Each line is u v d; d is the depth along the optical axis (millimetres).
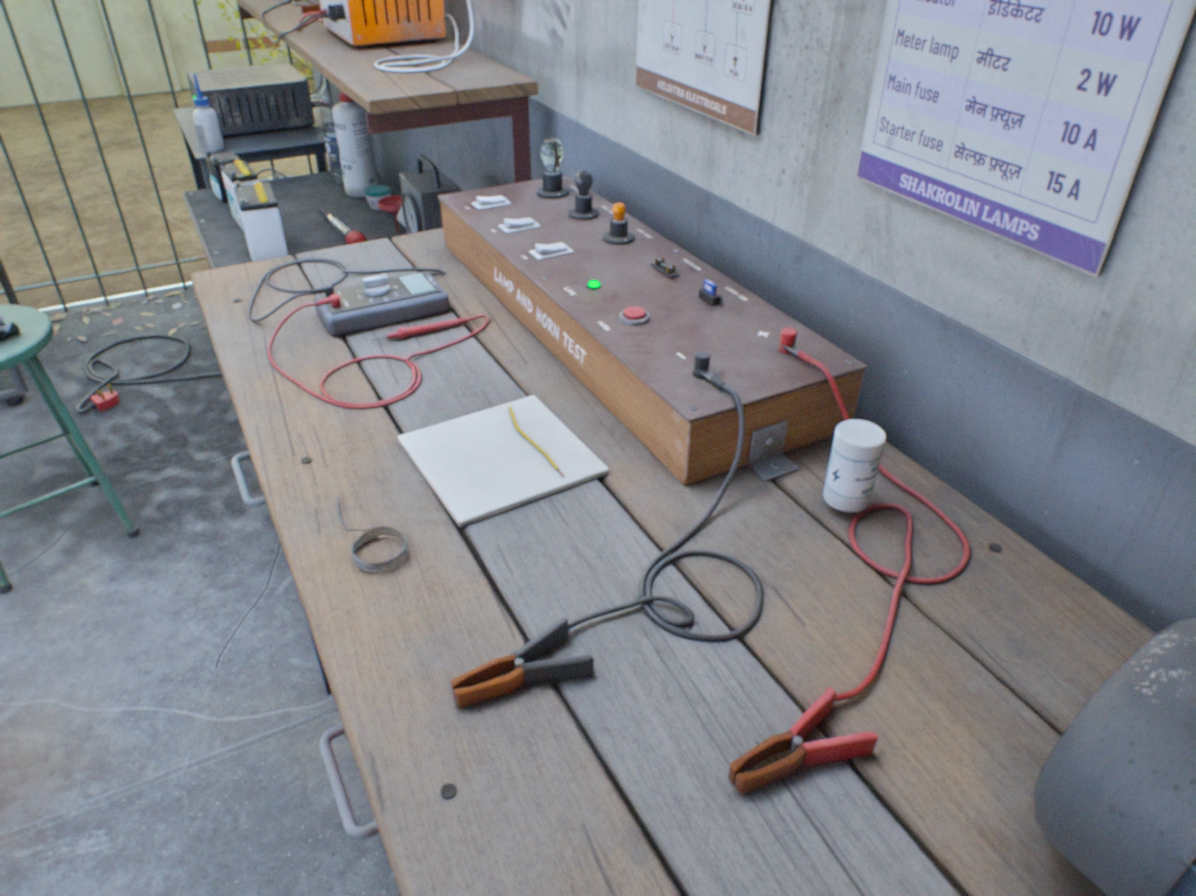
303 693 1599
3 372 2556
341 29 1546
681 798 528
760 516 750
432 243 1255
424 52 1498
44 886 1302
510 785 535
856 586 680
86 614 1759
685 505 762
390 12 1496
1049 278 679
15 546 1927
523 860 496
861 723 574
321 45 1545
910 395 847
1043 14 619
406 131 2131
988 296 734
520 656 598
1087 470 694
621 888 483
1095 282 646
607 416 879
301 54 1547
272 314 1065
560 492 776
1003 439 760
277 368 949
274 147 2327
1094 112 605
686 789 533
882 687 598
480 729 569
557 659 594
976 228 727
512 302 1055
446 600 665
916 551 714
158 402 2423
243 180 1925
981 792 533
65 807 1408
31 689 1604
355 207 2120
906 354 837
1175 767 395
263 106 2394
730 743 561
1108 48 585
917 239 787
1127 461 662
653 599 656
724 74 958
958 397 793
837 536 734
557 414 882
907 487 776
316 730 1533
